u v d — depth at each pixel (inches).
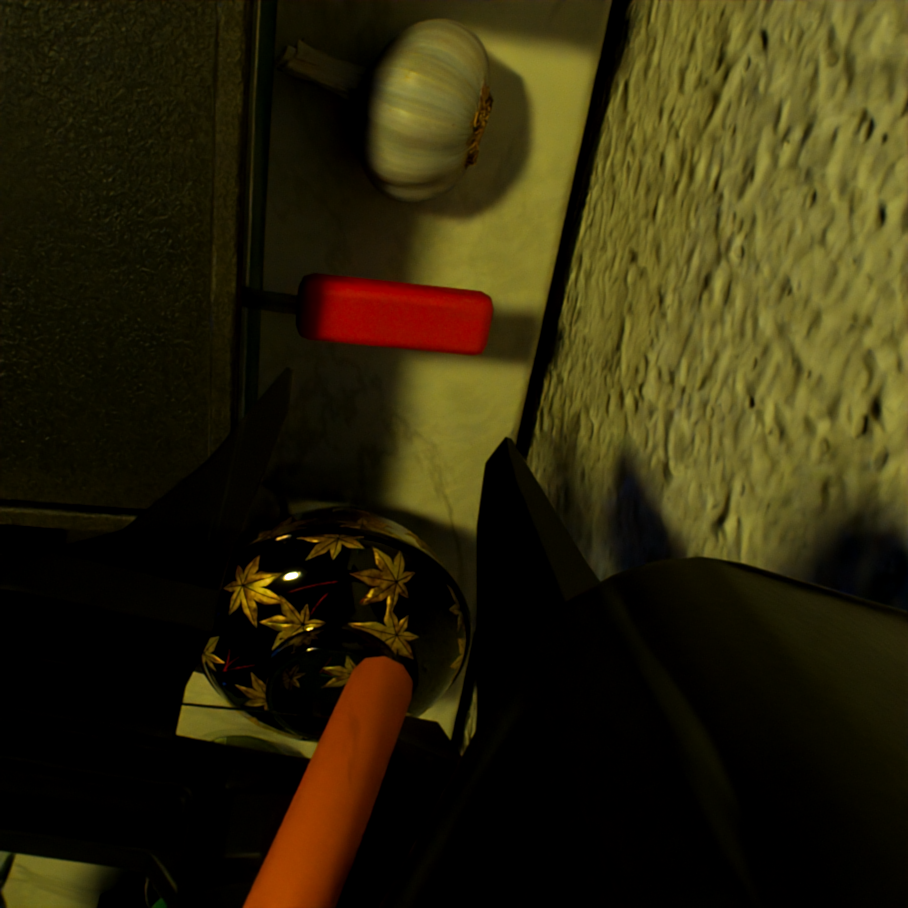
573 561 6.20
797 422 7.10
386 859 3.53
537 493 6.70
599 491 11.88
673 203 10.05
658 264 10.38
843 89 6.74
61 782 4.19
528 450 15.99
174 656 4.03
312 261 12.82
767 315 7.71
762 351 7.76
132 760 4.28
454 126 10.09
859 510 6.19
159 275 8.86
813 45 7.22
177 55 7.78
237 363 9.54
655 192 10.65
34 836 3.86
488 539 6.98
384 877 3.56
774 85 7.85
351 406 14.16
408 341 10.97
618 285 11.76
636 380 10.82
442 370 13.96
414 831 3.80
